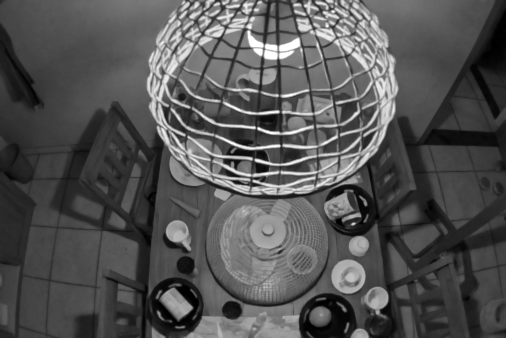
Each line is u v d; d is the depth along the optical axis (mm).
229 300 1136
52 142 2186
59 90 1707
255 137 338
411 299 1291
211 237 1144
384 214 1399
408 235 2027
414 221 2074
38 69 1522
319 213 1303
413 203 2138
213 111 1491
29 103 1623
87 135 2146
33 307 1717
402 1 1282
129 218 1559
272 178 1377
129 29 1400
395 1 1288
